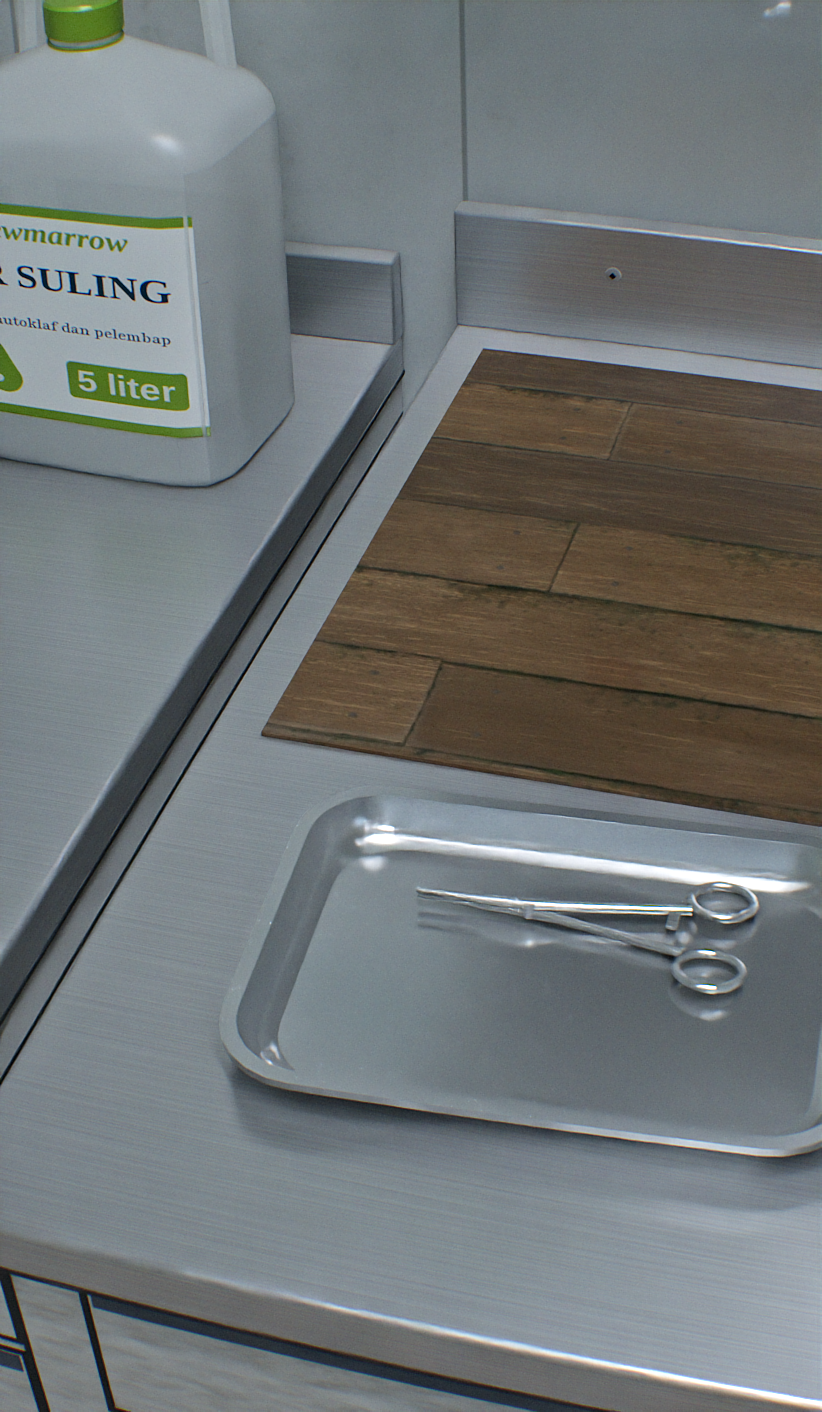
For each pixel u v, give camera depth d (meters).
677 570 1.092
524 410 1.229
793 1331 0.715
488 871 0.914
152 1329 0.829
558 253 1.272
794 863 0.896
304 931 0.885
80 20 1.096
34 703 1.053
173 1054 0.833
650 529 1.124
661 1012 0.843
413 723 0.995
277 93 1.289
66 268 1.142
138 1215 0.767
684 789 0.951
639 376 1.259
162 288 1.130
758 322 1.260
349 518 1.144
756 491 1.152
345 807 0.925
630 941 0.868
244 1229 0.761
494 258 1.286
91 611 1.116
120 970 0.872
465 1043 0.833
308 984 0.862
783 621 1.053
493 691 1.014
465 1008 0.848
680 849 0.905
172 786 1.086
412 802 0.925
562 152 1.260
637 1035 0.833
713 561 1.098
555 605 1.069
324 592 1.088
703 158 1.235
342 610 1.071
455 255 1.293
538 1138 0.793
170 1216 0.766
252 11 1.259
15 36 1.314
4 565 1.155
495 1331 0.721
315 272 1.329
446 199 1.302
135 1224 0.763
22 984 0.930
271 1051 0.830
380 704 1.008
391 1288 0.738
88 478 1.226
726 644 1.039
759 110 1.206
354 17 1.243
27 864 0.956
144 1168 0.785
